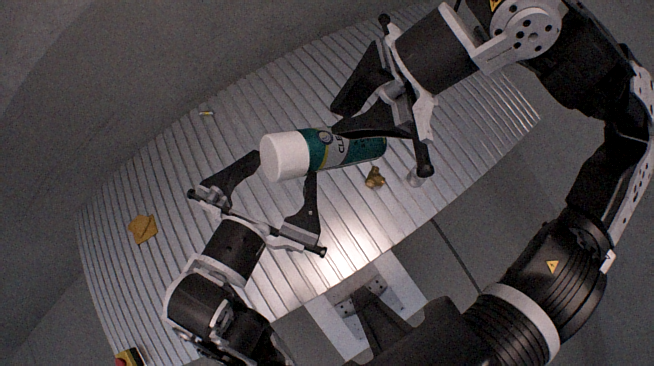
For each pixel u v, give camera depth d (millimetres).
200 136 733
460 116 680
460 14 1124
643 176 83
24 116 439
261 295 598
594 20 63
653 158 73
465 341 132
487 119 670
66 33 390
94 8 405
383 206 642
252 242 241
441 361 131
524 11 80
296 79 756
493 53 114
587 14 62
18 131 446
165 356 564
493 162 633
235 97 759
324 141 309
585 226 125
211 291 207
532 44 97
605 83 90
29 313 1102
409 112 171
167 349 570
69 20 366
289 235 261
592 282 108
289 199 657
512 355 115
